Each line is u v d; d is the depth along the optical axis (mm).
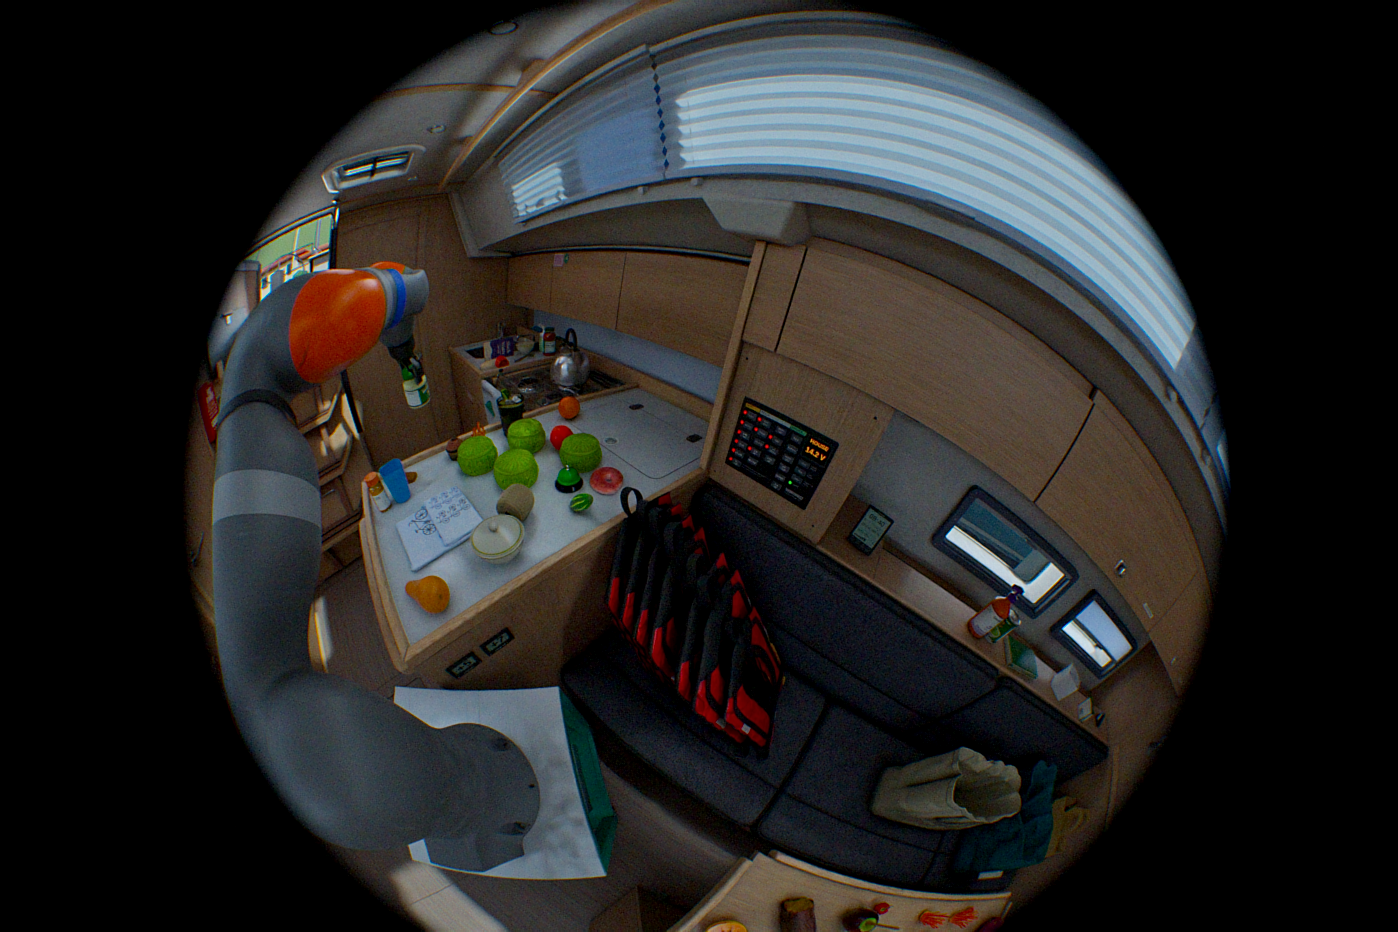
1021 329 307
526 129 356
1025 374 321
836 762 670
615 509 712
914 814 417
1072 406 272
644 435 998
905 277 406
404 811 62
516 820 231
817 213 371
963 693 572
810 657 867
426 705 342
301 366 93
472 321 1469
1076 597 560
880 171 216
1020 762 443
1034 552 854
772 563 815
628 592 536
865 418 576
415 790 85
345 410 925
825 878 261
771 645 800
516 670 593
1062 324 204
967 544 916
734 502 861
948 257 290
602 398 1161
